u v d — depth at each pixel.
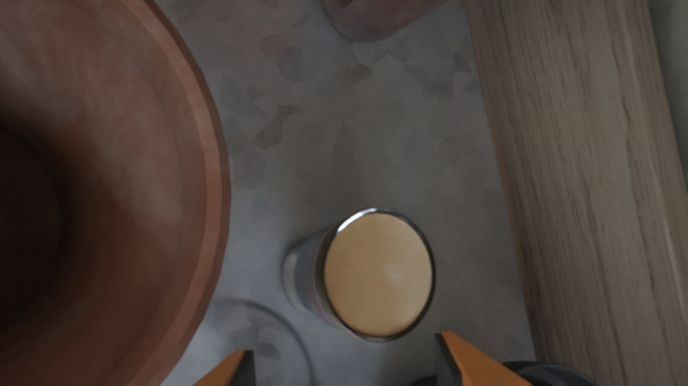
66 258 0.273
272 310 0.328
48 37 0.214
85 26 0.209
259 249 0.329
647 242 0.332
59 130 0.257
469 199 0.381
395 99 0.368
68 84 0.231
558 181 0.374
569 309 0.383
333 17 0.349
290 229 0.336
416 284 0.293
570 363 0.389
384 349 0.351
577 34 0.348
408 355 0.356
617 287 0.352
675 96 0.347
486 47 0.407
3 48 0.227
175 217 0.213
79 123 0.245
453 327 0.369
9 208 0.280
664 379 0.337
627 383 0.357
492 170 0.390
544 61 0.369
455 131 0.382
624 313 0.351
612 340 0.360
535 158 0.387
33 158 0.286
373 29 0.342
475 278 0.378
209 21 0.330
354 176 0.353
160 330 0.190
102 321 0.215
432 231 0.369
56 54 0.221
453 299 0.371
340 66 0.356
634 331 0.347
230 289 0.321
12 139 0.283
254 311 0.325
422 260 0.296
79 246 0.266
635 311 0.345
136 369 0.183
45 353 0.222
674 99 0.347
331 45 0.355
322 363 0.336
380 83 0.365
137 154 0.223
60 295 0.257
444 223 0.373
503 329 0.382
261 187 0.332
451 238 0.374
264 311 0.327
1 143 0.282
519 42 0.383
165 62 0.195
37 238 0.284
